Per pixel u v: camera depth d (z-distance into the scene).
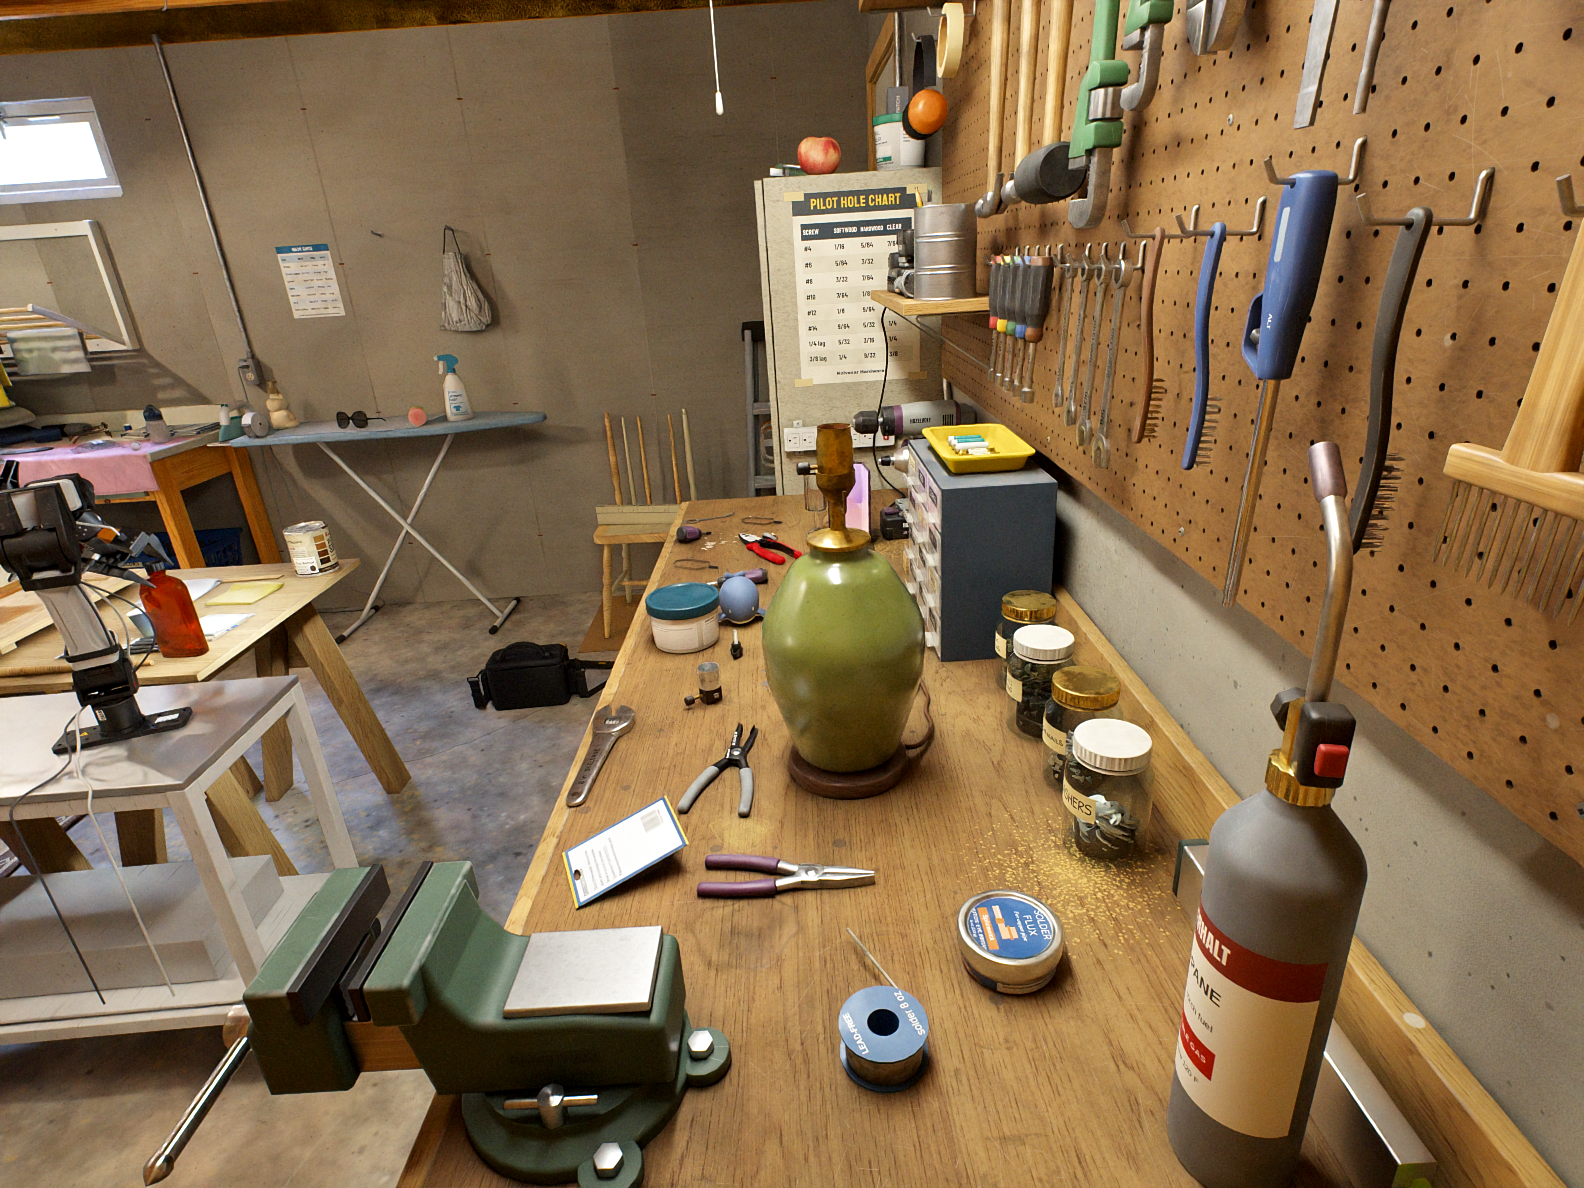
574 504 3.847
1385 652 0.493
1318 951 0.422
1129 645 0.953
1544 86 0.370
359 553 3.921
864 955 0.690
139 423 3.659
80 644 1.428
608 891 0.779
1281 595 0.598
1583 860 0.373
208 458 3.531
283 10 3.173
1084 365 0.971
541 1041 0.541
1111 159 0.780
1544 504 0.341
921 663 0.864
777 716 1.057
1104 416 0.843
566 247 3.437
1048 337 1.100
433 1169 0.546
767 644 0.851
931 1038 0.614
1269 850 0.421
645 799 0.910
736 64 3.202
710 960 0.695
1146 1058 0.589
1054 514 1.090
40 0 2.748
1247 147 0.606
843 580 0.812
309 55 3.171
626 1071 0.552
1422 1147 0.467
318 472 3.774
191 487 3.791
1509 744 0.409
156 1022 1.542
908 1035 0.583
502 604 3.929
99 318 3.514
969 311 1.321
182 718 1.539
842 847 0.817
